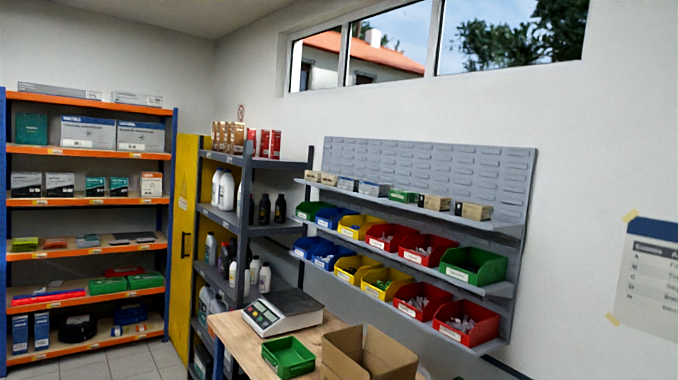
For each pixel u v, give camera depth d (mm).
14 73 2878
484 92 1397
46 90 2674
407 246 1499
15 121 2918
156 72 3436
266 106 2811
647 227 1010
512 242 1288
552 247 1203
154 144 3175
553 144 1203
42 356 2839
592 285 1114
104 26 3165
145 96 3074
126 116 3344
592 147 1117
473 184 1408
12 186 2654
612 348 1073
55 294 2918
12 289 2981
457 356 1479
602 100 1097
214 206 2688
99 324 3319
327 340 1346
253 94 2994
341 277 1760
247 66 3090
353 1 2009
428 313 1398
